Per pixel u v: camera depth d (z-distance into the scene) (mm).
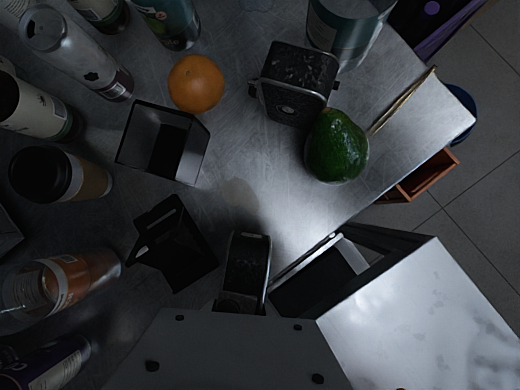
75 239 396
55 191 293
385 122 357
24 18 274
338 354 370
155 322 180
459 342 357
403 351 362
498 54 1178
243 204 376
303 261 444
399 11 823
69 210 400
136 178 393
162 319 185
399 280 368
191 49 396
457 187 1162
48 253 399
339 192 365
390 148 362
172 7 313
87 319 388
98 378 382
